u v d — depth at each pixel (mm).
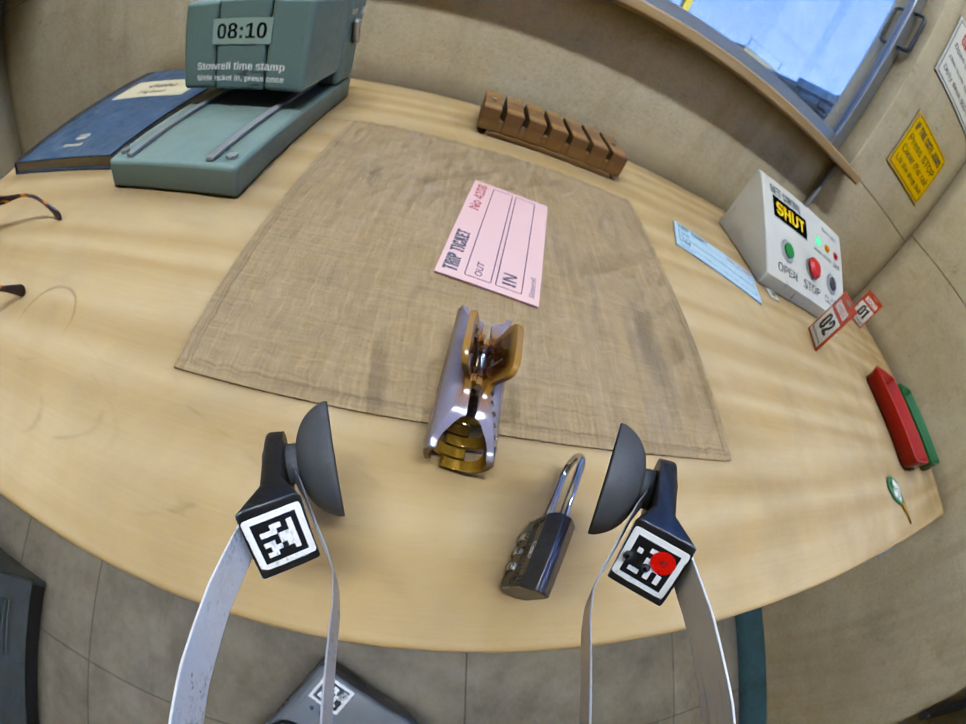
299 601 125
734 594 182
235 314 190
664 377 272
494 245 294
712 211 602
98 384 135
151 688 387
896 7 219
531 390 225
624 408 240
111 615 439
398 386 199
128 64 349
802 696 538
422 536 160
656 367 275
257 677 524
